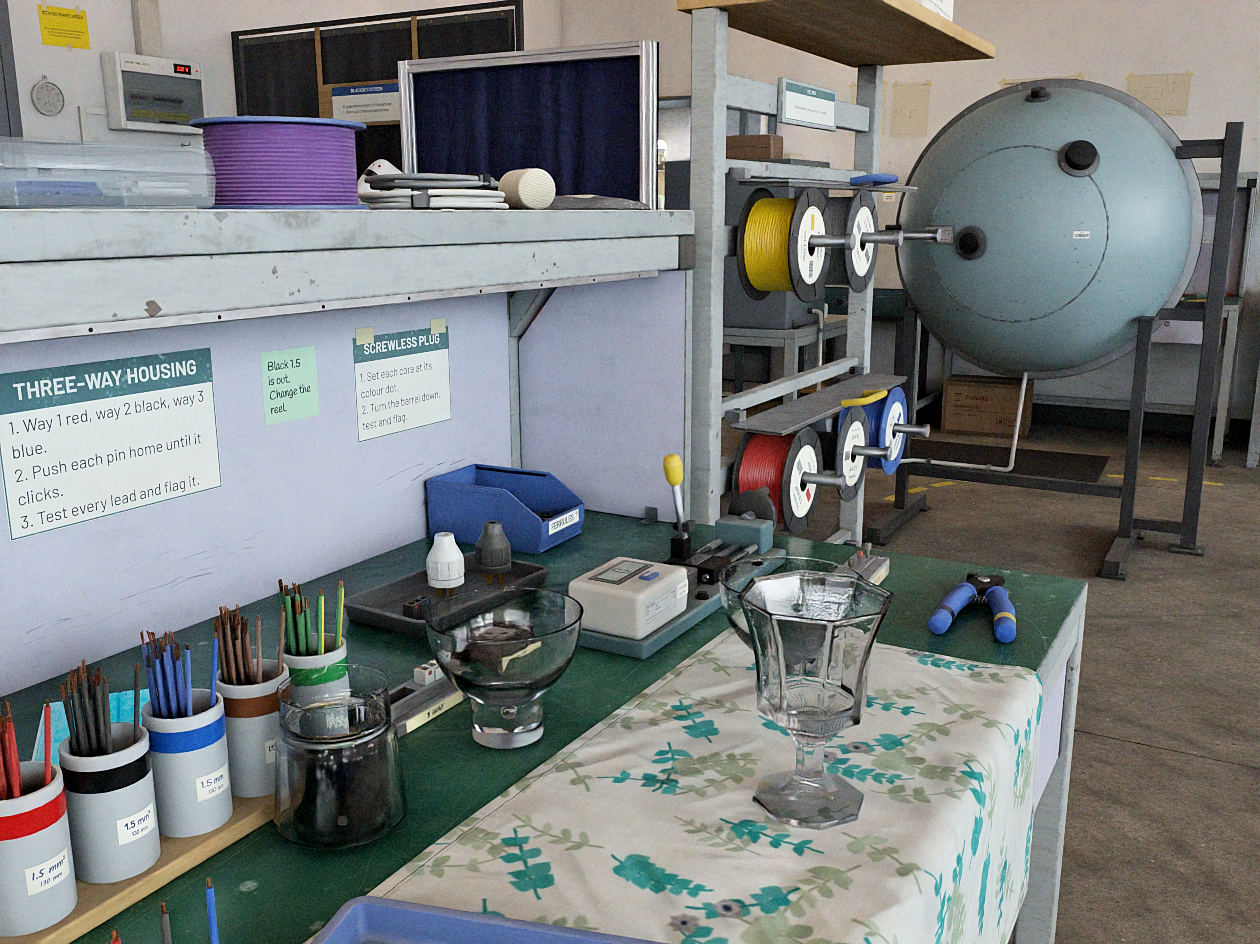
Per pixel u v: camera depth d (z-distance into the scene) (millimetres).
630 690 959
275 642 1067
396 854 715
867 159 1928
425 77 3882
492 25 4424
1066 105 3725
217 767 718
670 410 1442
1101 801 2301
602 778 808
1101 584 3639
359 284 901
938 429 6231
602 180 3633
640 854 713
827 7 1368
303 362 1203
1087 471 5197
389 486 1345
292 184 949
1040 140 3654
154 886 674
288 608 807
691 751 848
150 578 1066
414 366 1360
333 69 4864
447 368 1415
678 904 661
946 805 765
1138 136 3674
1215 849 2127
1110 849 2128
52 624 983
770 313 4073
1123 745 2542
